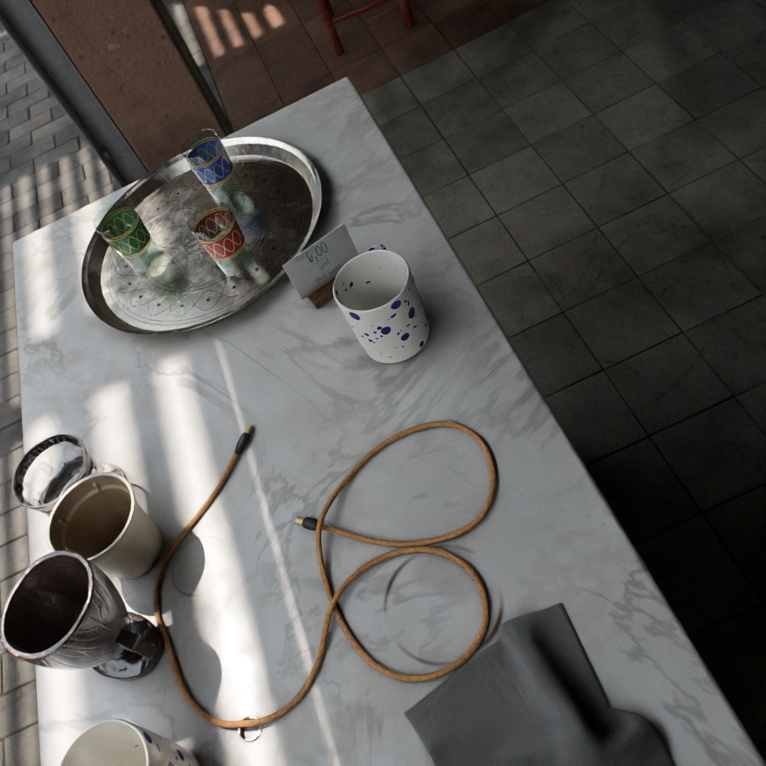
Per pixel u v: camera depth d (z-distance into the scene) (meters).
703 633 1.476
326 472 0.813
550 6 2.677
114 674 0.748
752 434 1.655
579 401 1.820
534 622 0.658
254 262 1.018
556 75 2.481
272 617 0.742
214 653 0.740
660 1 2.517
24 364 1.048
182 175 1.172
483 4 2.802
